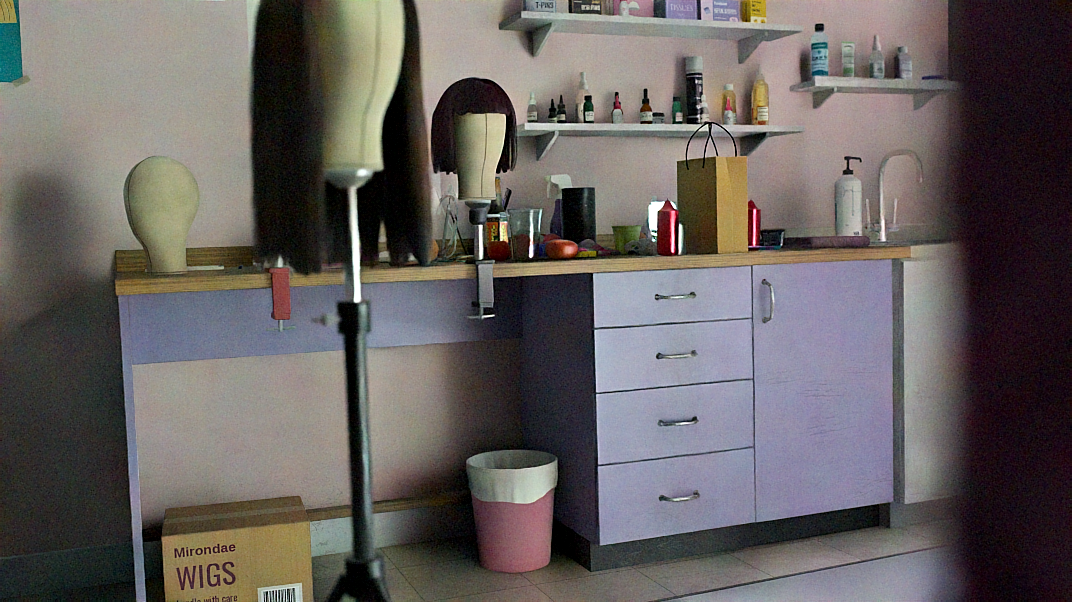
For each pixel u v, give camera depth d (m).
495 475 2.911
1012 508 0.165
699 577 2.866
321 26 1.317
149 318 2.929
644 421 2.898
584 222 3.074
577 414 2.961
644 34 3.444
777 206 3.700
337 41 1.316
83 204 2.890
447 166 2.569
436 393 3.286
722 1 3.425
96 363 2.924
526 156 3.351
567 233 3.091
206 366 3.032
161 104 2.949
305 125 1.302
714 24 3.344
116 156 2.914
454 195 3.016
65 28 2.850
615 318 2.849
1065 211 0.153
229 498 3.075
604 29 3.336
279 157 1.325
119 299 2.394
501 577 2.917
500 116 2.565
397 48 1.364
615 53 3.444
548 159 3.379
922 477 3.210
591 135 3.400
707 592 2.730
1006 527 0.166
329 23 1.313
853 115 3.797
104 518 2.953
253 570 2.634
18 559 2.868
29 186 2.839
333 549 3.179
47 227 2.861
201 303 2.977
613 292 2.843
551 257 2.737
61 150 2.863
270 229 1.369
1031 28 0.156
